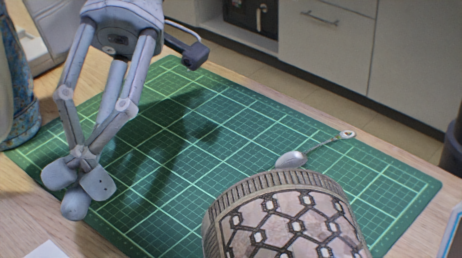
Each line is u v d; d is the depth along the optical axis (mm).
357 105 2252
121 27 475
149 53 471
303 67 2276
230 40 2616
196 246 548
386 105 2064
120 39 495
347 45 2042
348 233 403
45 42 548
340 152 634
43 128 714
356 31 1974
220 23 2617
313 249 378
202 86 755
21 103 661
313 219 400
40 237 576
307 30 2145
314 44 2161
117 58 520
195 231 562
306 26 2137
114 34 490
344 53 2075
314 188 427
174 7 2666
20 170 659
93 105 743
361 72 2065
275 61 2476
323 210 410
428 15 1714
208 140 668
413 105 1968
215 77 770
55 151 676
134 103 455
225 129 681
